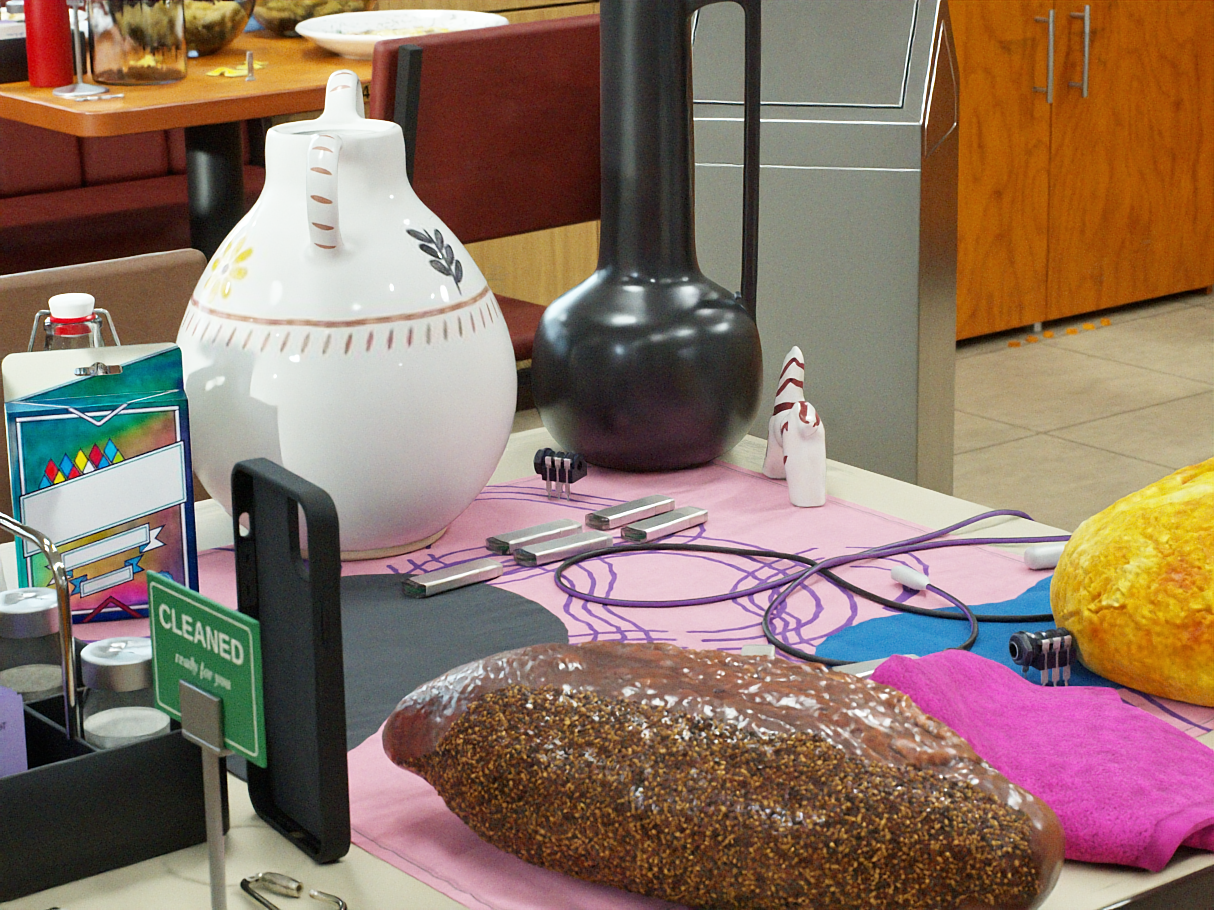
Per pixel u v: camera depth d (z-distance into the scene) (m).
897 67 3.156
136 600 1.522
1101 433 4.673
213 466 1.588
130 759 1.203
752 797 1.120
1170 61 5.427
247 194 4.397
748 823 1.119
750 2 1.744
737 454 1.824
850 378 3.209
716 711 1.152
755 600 1.538
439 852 1.221
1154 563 1.364
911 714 1.166
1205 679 1.349
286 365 1.547
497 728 1.184
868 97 3.143
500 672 1.211
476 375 1.583
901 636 1.478
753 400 1.782
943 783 1.124
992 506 4.285
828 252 3.177
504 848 1.190
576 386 1.753
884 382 3.200
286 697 1.237
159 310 2.010
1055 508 4.269
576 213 3.413
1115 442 4.619
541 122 3.322
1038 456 4.546
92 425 1.492
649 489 1.747
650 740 1.149
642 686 1.177
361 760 1.324
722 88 3.189
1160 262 5.527
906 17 3.189
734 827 1.121
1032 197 5.268
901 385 3.196
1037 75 5.211
